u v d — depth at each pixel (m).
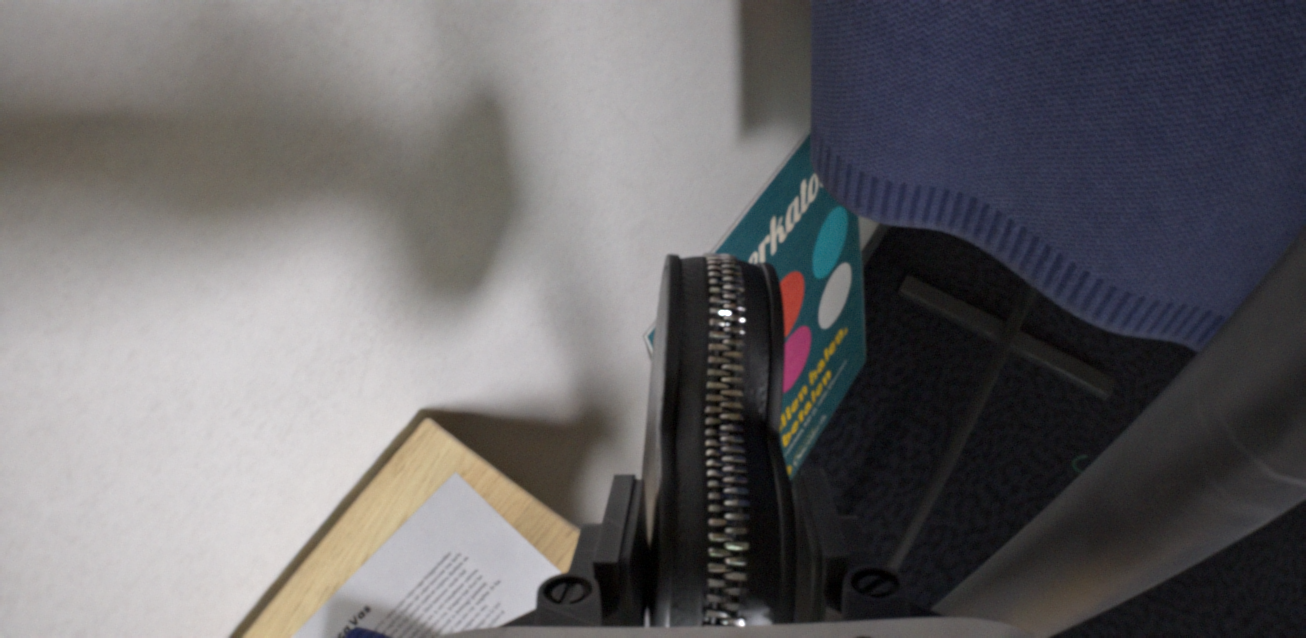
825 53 0.455
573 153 0.465
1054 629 0.139
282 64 0.266
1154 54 0.304
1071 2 0.321
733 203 0.725
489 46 0.359
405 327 0.404
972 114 0.416
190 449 0.304
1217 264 0.368
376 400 0.409
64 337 0.229
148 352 0.266
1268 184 0.310
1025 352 1.249
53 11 0.179
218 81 0.245
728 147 0.656
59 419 0.238
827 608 0.132
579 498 0.735
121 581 0.292
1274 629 0.925
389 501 0.408
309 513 0.397
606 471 0.763
